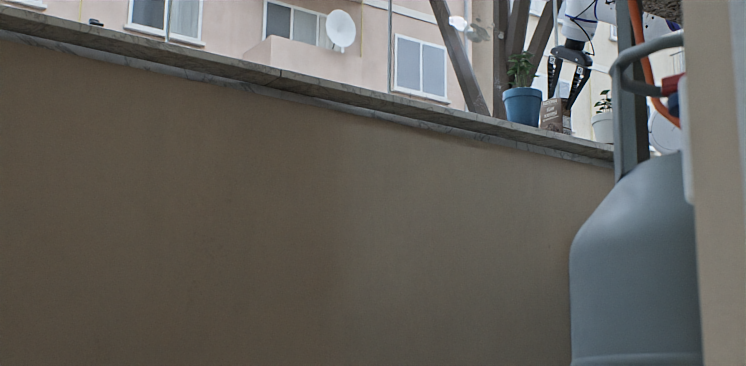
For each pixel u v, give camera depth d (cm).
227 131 226.9
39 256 197.3
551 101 287.2
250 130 230.4
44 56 205.4
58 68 206.6
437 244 256.1
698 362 86.4
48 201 200.3
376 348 239.3
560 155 287.7
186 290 213.9
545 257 277.5
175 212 215.8
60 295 198.2
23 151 199.3
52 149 202.8
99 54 211.8
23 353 192.1
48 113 203.7
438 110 253.0
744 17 67.1
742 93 66.4
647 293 90.4
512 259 270.2
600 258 95.6
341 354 233.4
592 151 288.8
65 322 197.8
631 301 91.4
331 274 235.9
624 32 148.5
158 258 211.6
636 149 143.2
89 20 222.3
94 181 206.6
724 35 73.0
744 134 65.8
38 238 197.8
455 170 264.3
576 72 280.0
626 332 91.4
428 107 251.3
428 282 252.1
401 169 253.9
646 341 89.6
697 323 87.2
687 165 77.4
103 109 210.7
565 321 277.4
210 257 218.6
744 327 68.2
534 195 279.5
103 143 209.3
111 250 206.0
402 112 253.5
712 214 71.7
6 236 194.3
